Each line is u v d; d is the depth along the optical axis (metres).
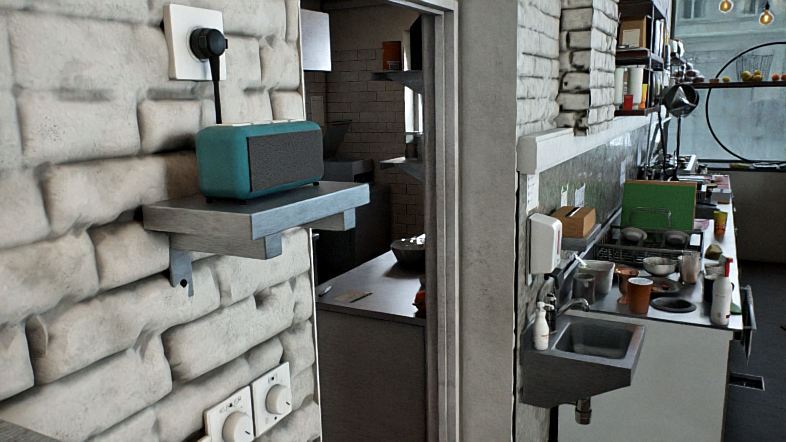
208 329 0.796
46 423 0.604
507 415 2.135
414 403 2.469
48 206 0.606
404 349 2.443
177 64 0.706
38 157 0.584
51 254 0.598
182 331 0.763
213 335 0.806
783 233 6.155
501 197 2.000
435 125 1.998
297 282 0.972
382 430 2.568
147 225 0.689
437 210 2.038
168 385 0.740
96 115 0.635
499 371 2.118
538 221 2.071
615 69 3.083
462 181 2.053
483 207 2.035
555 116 2.408
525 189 2.054
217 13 0.756
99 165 0.648
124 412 0.688
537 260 2.096
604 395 2.505
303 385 1.006
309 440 1.039
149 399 0.721
